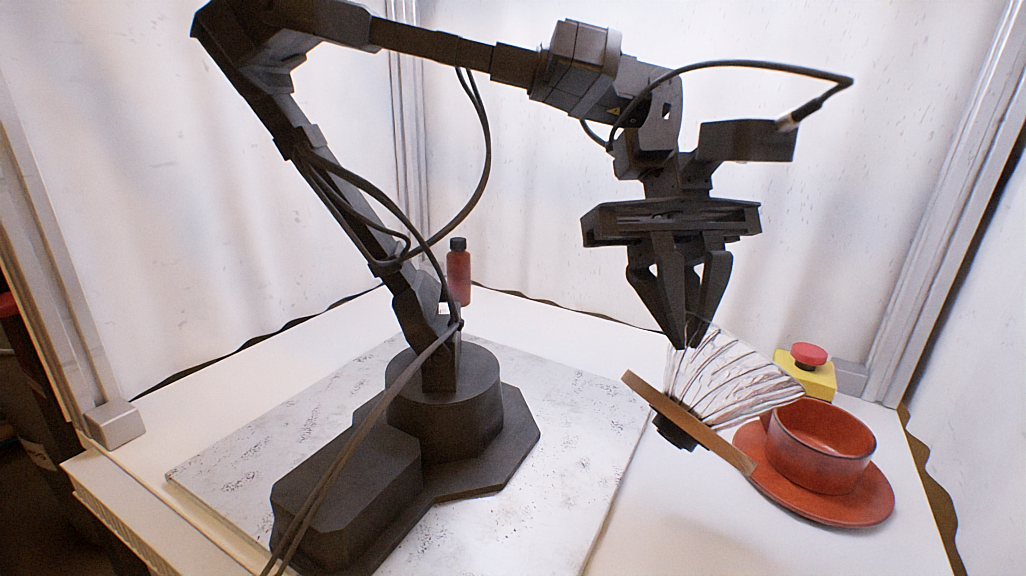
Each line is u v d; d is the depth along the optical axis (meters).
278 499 0.365
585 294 0.831
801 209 0.624
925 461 1.655
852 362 0.639
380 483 0.383
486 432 0.478
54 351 0.465
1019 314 0.414
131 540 0.435
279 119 0.372
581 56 0.341
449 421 0.446
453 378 0.448
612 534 0.419
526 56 0.359
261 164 0.673
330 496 0.369
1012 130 0.468
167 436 0.517
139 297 0.569
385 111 0.846
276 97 0.373
